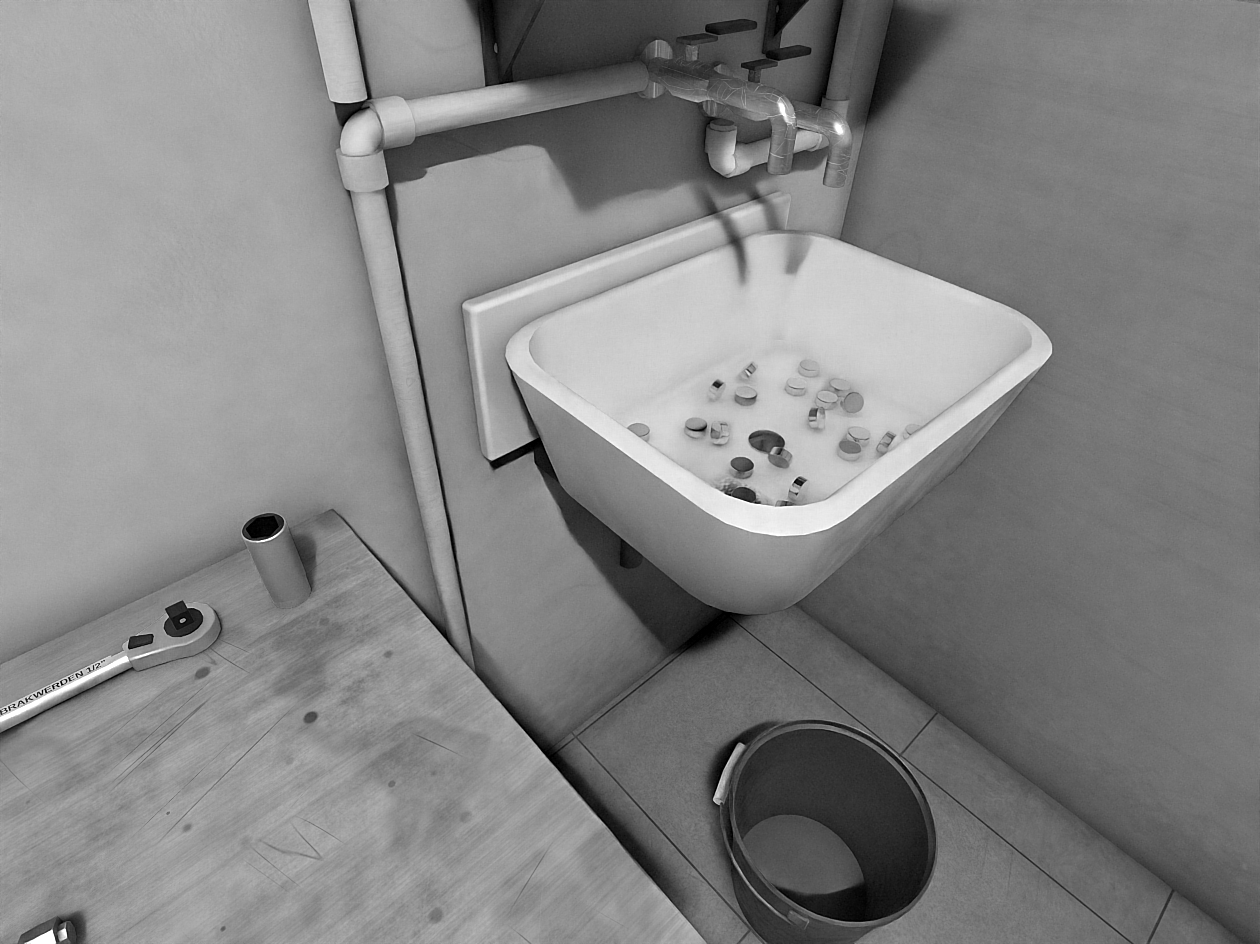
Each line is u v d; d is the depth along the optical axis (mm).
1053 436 951
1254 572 843
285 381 582
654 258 774
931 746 1281
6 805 454
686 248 802
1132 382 853
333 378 610
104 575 561
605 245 746
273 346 561
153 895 418
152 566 584
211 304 515
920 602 1247
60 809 453
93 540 541
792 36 780
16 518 498
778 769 1100
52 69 398
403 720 506
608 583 1103
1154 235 776
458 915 416
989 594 1133
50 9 386
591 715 1301
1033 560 1050
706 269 811
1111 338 850
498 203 634
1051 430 949
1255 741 925
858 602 1362
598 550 1036
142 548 571
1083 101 772
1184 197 743
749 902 1002
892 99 920
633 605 1197
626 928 414
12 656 544
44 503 506
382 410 660
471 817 457
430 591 832
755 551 520
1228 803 988
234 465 588
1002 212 880
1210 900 1073
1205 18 675
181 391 531
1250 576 848
